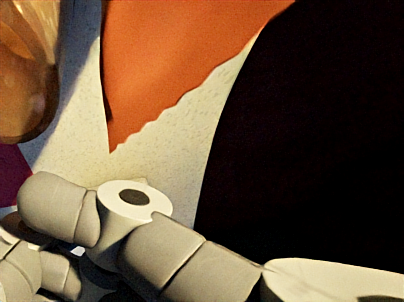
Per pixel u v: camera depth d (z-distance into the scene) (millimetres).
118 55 55
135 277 56
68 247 100
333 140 638
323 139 632
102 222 60
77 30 189
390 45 515
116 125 53
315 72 515
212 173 695
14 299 70
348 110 586
